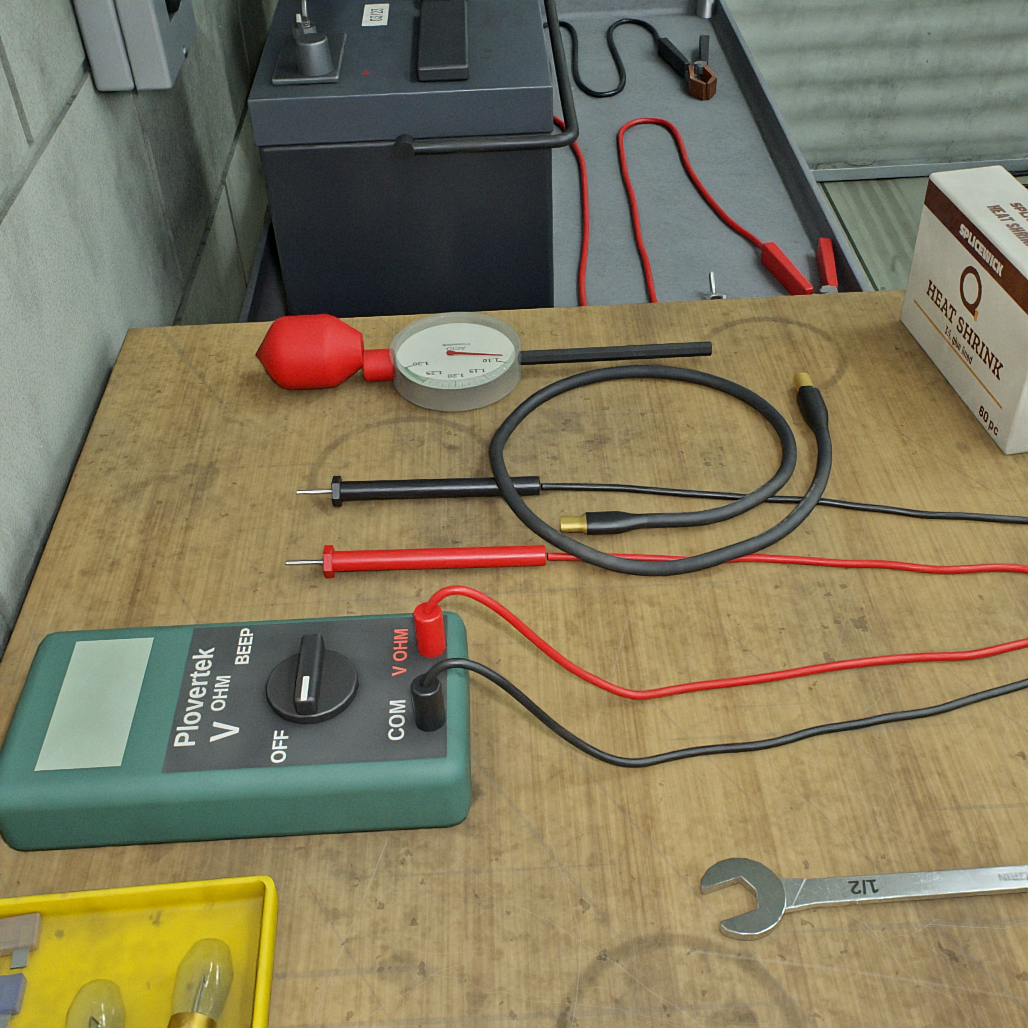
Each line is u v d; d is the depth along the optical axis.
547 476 0.600
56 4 0.675
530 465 0.607
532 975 0.402
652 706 0.487
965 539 0.555
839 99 2.718
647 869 0.431
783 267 0.895
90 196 0.713
